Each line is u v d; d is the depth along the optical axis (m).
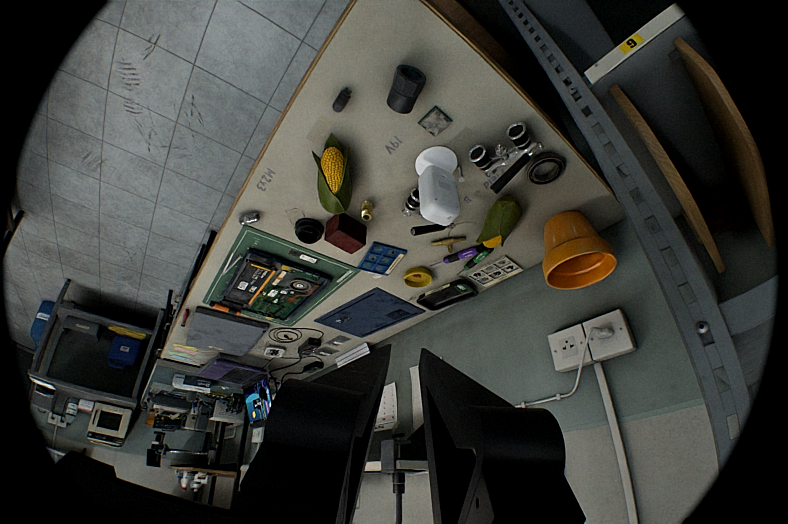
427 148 0.574
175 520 0.050
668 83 0.398
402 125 0.537
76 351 2.617
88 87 1.150
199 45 1.076
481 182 0.638
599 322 0.675
